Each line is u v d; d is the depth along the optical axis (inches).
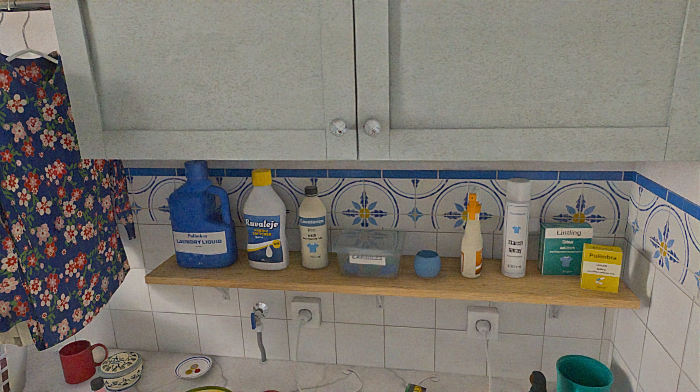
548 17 30.47
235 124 35.94
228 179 51.59
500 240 48.55
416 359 54.08
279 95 34.76
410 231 49.86
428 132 33.44
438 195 48.28
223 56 34.62
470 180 47.32
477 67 32.00
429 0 31.32
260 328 54.32
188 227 47.39
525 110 32.27
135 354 54.66
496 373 52.91
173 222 47.76
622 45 30.25
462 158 33.57
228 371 55.26
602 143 31.79
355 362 55.53
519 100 32.16
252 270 47.93
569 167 45.73
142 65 35.83
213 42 34.45
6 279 38.15
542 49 31.05
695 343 34.09
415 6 31.56
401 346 53.93
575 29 30.42
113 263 50.67
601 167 45.26
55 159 42.99
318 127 34.95
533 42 31.02
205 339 58.11
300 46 33.52
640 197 43.02
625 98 31.08
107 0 34.86
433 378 52.74
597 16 30.02
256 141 35.72
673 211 37.26
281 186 50.81
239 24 33.78
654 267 40.23
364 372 54.29
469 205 43.93
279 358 57.12
